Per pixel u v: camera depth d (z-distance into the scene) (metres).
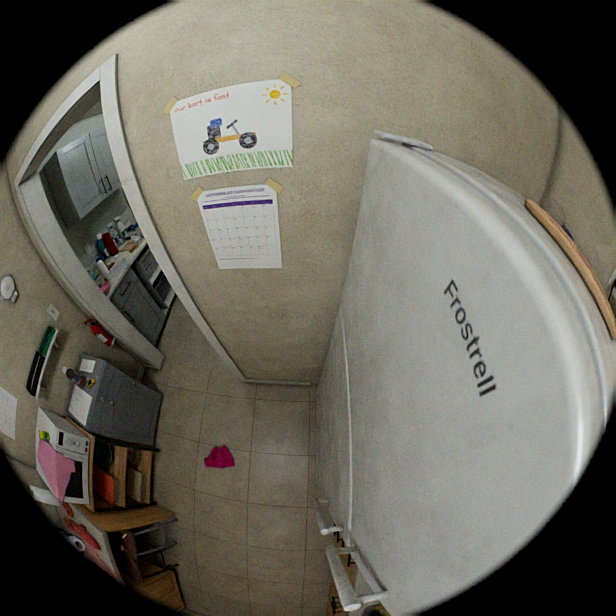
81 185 0.761
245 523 0.908
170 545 0.553
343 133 0.331
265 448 1.332
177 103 0.241
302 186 0.442
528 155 0.195
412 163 0.172
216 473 1.169
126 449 0.837
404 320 0.223
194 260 0.631
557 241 0.085
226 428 1.415
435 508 0.087
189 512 0.895
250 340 1.063
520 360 0.063
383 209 0.275
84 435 0.553
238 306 0.829
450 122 0.247
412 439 0.166
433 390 0.150
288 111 0.294
